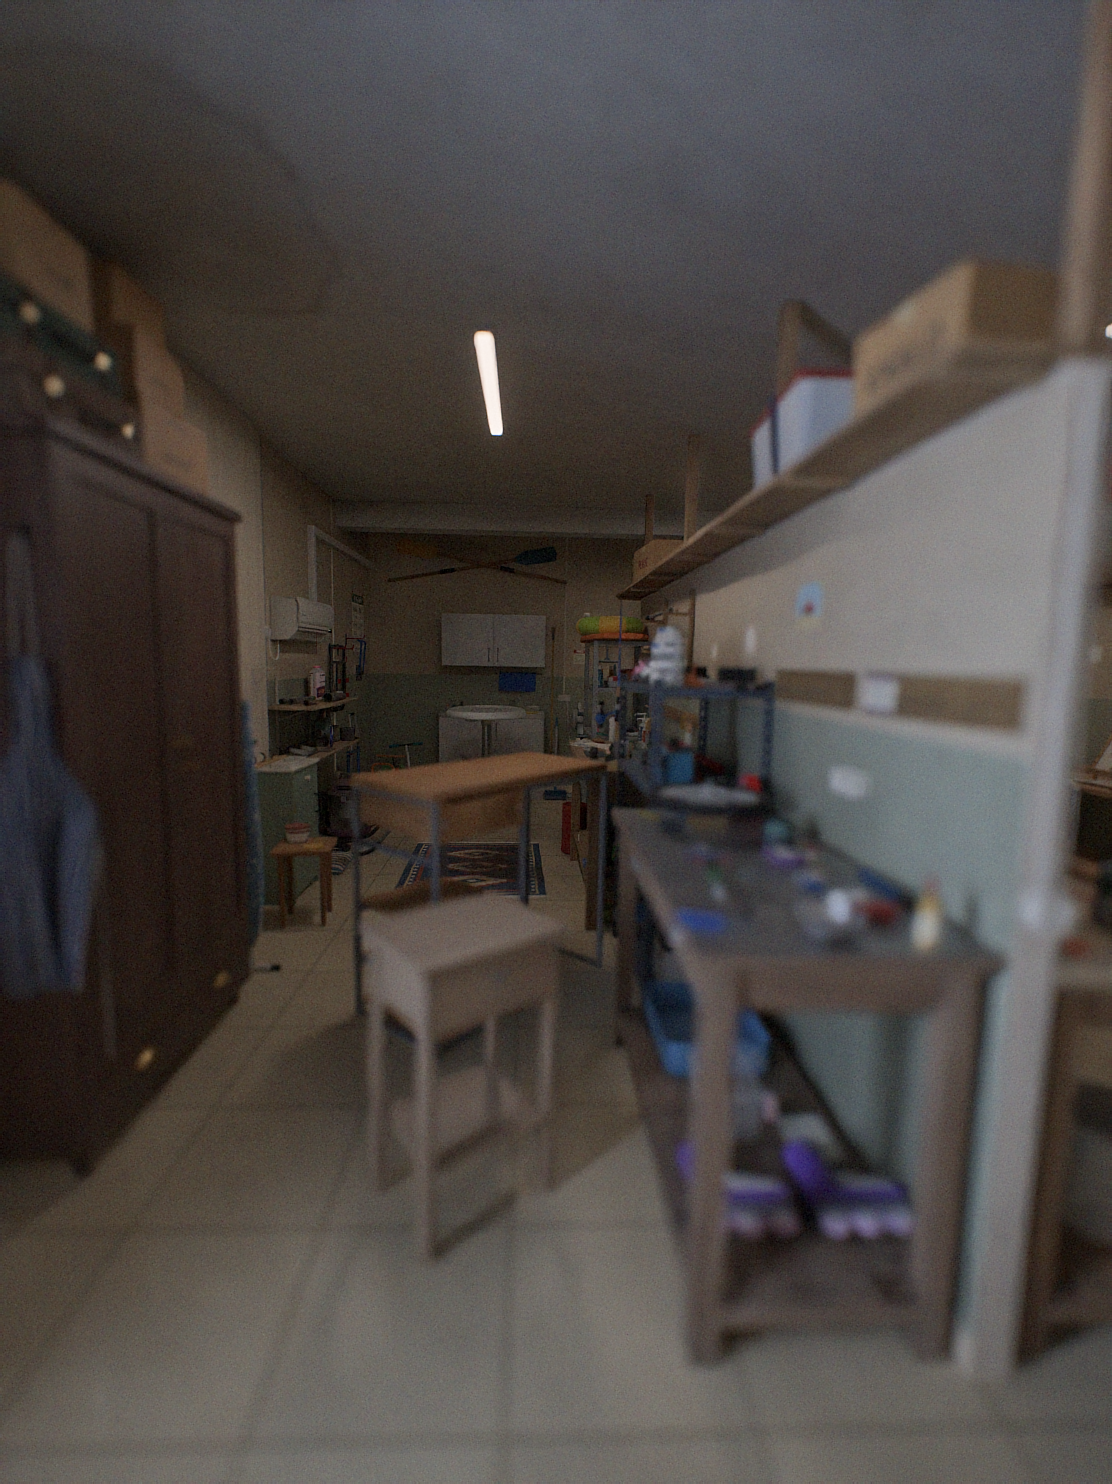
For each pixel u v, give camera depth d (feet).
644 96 5.382
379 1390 4.419
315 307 8.733
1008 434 4.343
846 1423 4.281
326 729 16.534
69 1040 5.934
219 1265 5.300
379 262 7.712
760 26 4.774
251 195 6.632
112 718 6.271
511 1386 4.459
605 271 7.800
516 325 9.097
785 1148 5.737
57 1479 3.909
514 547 23.784
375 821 8.604
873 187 6.350
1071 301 3.893
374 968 5.772
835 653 6.740
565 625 24.123
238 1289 5.103
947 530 4.963
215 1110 7.103
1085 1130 5.017
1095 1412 4.373
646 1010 8.161
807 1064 7.250
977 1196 4.525
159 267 7.900
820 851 6.543
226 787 8.681
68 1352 4.619
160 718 7.089
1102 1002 4.461
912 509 5.421
